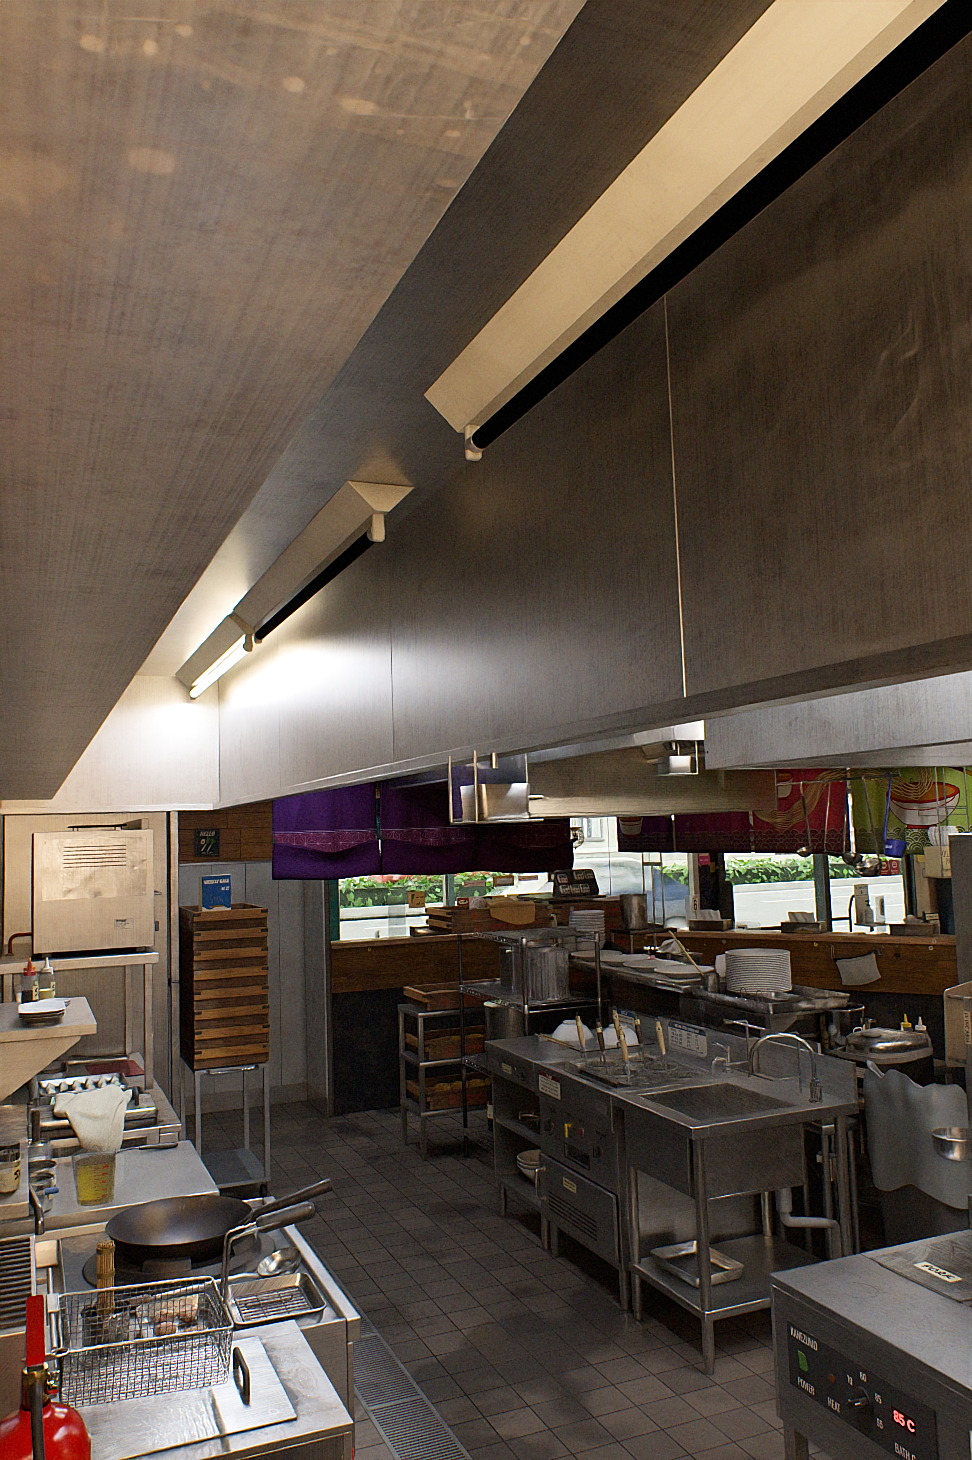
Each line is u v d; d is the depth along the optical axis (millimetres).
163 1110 3997
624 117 1073
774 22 940
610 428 1566
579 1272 4517
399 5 246
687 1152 3723
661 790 5077
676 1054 4846
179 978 5458
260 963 5596
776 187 1027
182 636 3708
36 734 1814
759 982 4835
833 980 6705
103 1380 1925
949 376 994
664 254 1225
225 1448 1826
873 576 1081
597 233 1247
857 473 1103
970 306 972
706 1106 4248
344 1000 7300
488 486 1975
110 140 289
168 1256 2657
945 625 997
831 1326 2269
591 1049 4978
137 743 4510
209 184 310
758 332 1252
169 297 374
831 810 5128
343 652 2858
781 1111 3834
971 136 972
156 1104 4091
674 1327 3993
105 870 4505
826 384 1146
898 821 4740
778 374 1218
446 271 1356
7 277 357
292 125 286
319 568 2604
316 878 6452
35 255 344
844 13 897
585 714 1632
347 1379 2359
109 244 340
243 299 377
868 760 2726
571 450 1677
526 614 1824
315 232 337
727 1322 4019
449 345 1562
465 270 1355
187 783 4570
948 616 993
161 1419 1917
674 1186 3795
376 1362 3803
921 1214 3905
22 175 303
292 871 6405
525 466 1830
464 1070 6207
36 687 1279
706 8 933
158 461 534
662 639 1437
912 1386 2063
